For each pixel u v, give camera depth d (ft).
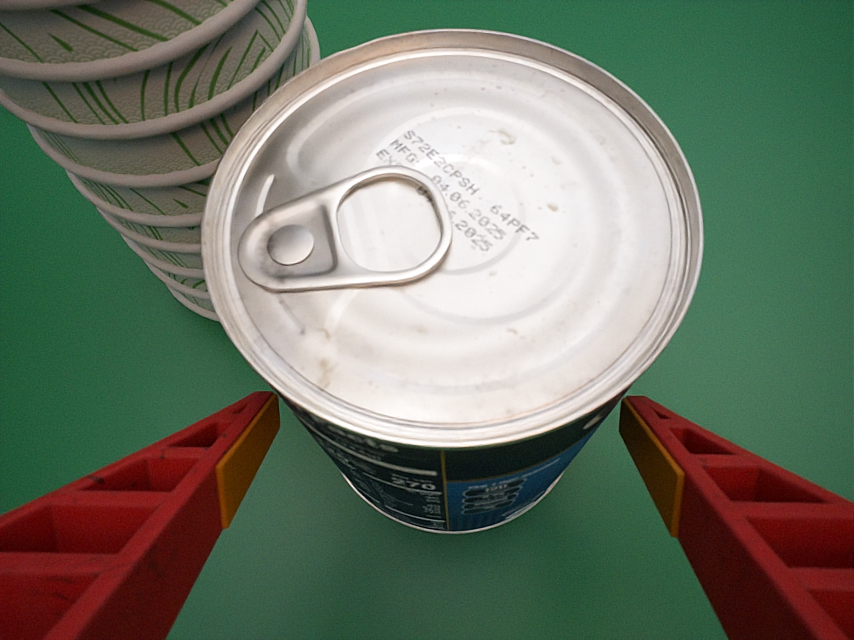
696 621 0.579
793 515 0.275
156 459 0.331
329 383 0.316
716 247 0.760
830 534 0.276
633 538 0.613
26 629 0.243
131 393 0.700
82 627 0.207
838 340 0.700
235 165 0.383
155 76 0.416
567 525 0.621
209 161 0.493
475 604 0.591
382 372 0.319
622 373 0.312
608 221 0.356
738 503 0.284
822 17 0.934
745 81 0.881
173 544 0.273
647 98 0.873
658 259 0.342
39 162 0.858
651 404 0.404
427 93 0.406
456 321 0.330
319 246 0.351
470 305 0.336
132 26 0.380
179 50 0.398
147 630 0.250
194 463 0.331
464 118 0.396
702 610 0.583
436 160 0.382
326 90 0.408
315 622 0.589
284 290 0.338
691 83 0.883
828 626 0.207
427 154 0.384
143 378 0.707
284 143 0.389
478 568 0.605
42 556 0.244
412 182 0.376
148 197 0.521
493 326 0.328
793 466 0.639
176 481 0.334
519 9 0.965
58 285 0.767
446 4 0.976
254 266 0.344
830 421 0.659
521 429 0.301
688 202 0.356
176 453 0.334
